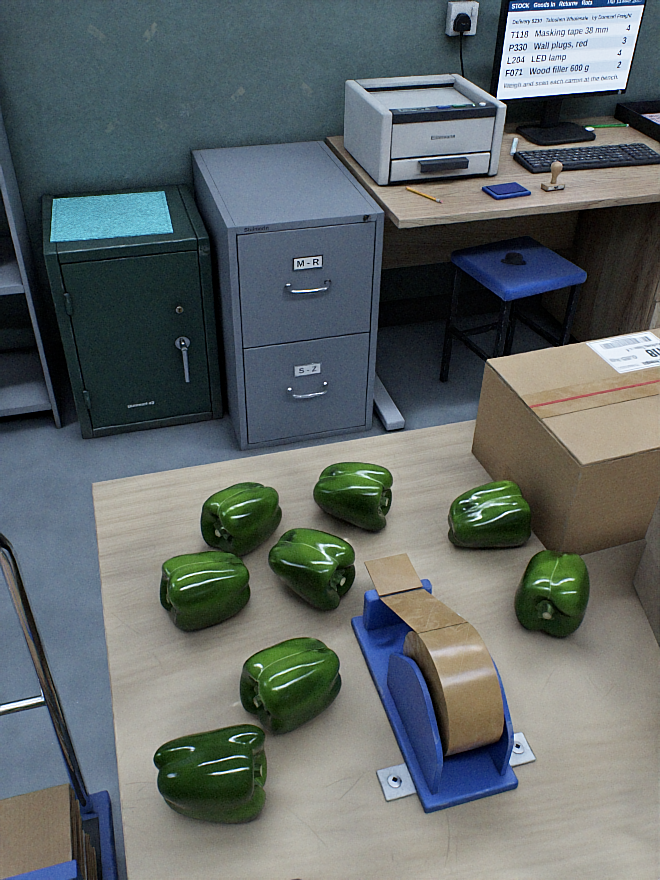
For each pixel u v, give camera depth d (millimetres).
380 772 741
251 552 962
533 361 1029
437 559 959
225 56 2370
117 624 874
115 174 2480
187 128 2460
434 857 686
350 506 960
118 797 1612
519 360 1030
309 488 1055
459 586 926
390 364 2888
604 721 792
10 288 2248
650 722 792
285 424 2470
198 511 1017
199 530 990
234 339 2243
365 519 961
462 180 2308
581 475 878
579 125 2735
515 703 806
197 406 2561
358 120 2323
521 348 2991
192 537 980
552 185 2244
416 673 706
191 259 2263
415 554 965
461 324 3123
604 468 884
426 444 1132
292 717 744
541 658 849
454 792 719
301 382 2394
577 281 2423
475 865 681
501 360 1029
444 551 969
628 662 847
